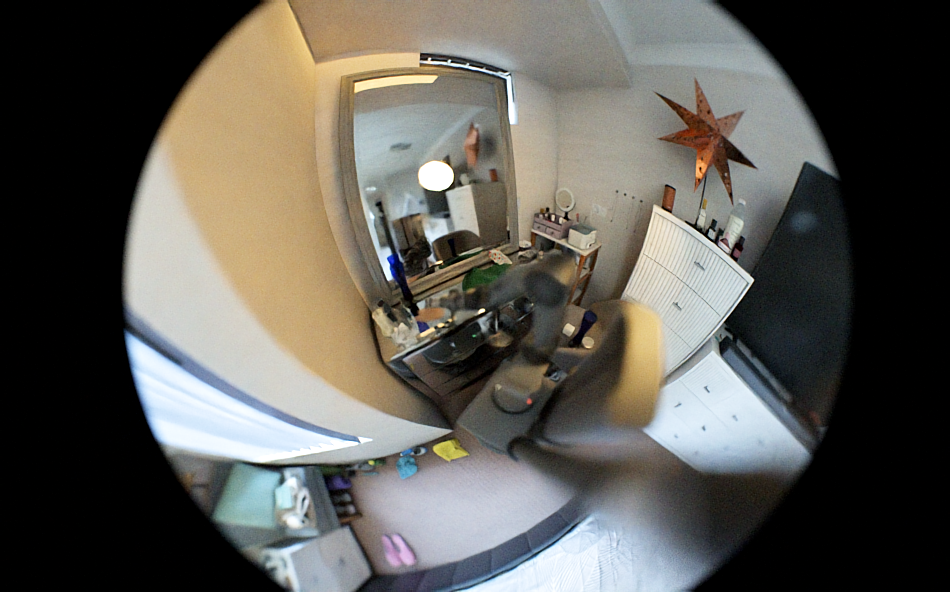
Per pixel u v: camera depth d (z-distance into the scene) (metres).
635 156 0.492
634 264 0.877
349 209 0.416
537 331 0.382
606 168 0.722
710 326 0.219
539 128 0.729
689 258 0.302
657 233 0.416
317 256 0.301
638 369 0.120
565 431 0.168
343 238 0.514
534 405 0.412
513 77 0.387
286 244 0.141
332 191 0.373
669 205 0.418
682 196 0.353
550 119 0.708
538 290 0.310
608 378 0.134
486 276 0.804
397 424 0.371
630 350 0.141
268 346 0.061
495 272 0.854
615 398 0.104
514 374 0.431
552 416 0.274
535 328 0.381
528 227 1.189
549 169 0.990
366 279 0.681
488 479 0.539
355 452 0.328
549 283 0.285
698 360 0.243
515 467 0.612
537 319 0.360
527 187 0.979
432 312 0.673
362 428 0.272
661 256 0.435
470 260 0.868
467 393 1.103
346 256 0.561
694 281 0.299
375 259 0.574
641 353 0.134
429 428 0.559
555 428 0.206
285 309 0.119
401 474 0.475
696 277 0.285
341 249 0.529
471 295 0.504
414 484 0.429
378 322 0.519
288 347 0.099
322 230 0.357
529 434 0.351
